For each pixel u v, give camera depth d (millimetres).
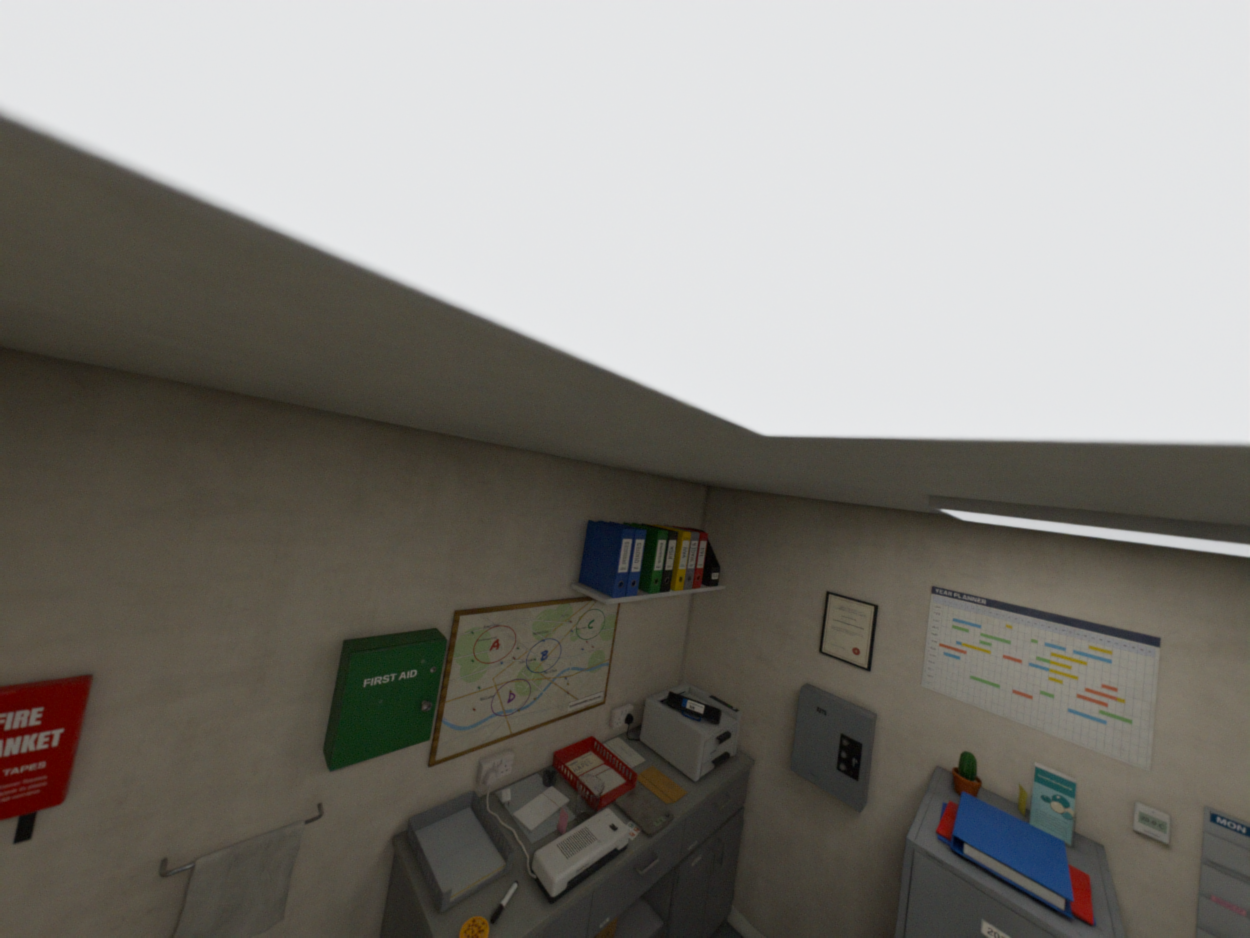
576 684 2055
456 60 65
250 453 1162
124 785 1039
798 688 2188
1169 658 1380
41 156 161
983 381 164
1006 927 1137
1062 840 1323
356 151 89
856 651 2012
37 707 914
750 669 2387
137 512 1023
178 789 1107
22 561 911
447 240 120
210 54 71
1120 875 1385
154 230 211
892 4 50
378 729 1333
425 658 1423
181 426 1065
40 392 913
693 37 57
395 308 272
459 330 297
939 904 1238
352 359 454
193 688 1114
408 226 115
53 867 970
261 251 216
